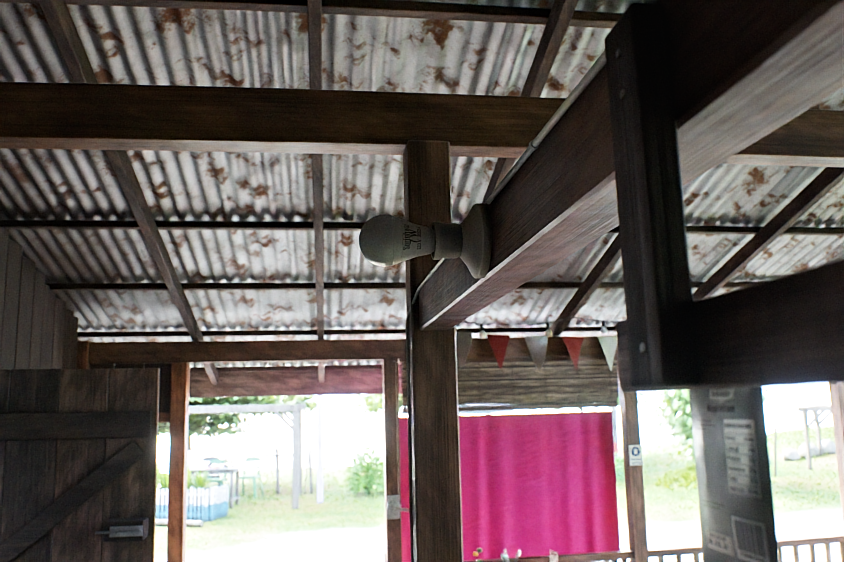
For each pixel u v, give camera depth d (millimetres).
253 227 3550
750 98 331
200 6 2290
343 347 4703
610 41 398
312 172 3016
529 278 817
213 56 2557
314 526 10645
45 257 3798
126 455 2587
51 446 2573
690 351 341
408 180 1436
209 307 4531
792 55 289
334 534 9954
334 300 4531
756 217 3885
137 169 3150
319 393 5554
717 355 326
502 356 4765
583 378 4904
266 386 5509
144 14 2371
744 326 304
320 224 3402
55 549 2515
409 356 1418
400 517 4548
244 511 12288
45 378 2612
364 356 4712
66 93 1399
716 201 3711
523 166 650
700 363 341
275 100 1455
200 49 2541
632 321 372
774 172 3483
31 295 3756
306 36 2519
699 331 342
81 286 4038
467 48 2624
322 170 3009
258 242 3817
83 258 3835
